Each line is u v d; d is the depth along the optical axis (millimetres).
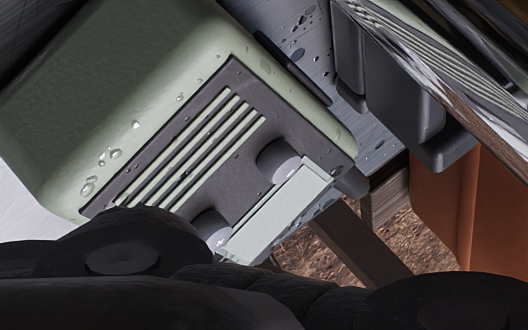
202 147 319
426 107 376
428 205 1404
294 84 339
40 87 308
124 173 306
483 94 229
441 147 390
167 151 310
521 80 219
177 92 301
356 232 943
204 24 299
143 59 301
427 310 148
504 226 1265
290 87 335
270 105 328
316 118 353
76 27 309
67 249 169
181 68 299
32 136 306
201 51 299
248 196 354
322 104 366
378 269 928
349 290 156
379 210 1455
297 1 376
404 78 371
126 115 300
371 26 252
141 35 303
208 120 314
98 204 308
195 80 301
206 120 313
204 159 324
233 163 336
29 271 166
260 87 319
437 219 1407
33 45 314
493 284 154
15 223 360
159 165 313
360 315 149
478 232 1330
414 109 379
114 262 164
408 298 152
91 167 301
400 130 398
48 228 372
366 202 1442
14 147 307
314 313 151
